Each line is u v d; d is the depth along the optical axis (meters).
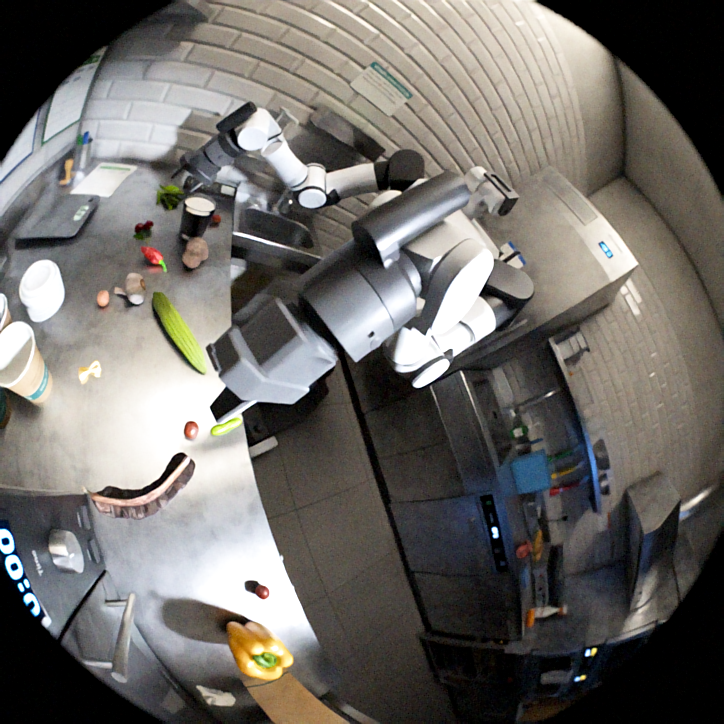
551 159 0.692
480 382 1.466
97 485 0.176
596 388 1.063
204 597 0.195
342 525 1.292
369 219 0.137
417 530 1.298
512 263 0.942
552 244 0.779
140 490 0.213
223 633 0.170
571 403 1.198
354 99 0.469
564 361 1.129
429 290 0.190
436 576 1.131
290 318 0.163
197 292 0.420
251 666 0.112
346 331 0.166
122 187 0.332
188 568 0.209
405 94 0.460
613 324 0.960
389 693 0.589
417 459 1.332
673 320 0.559
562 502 1.137
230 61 0.223
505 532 0.887
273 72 0.312
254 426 1.046
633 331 0.840
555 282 0.795
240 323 1.470
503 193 0.343
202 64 0.192
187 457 0.284
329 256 0.175
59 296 0.187
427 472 1.276
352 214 0.982
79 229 0.234
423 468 1.298
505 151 0.695
